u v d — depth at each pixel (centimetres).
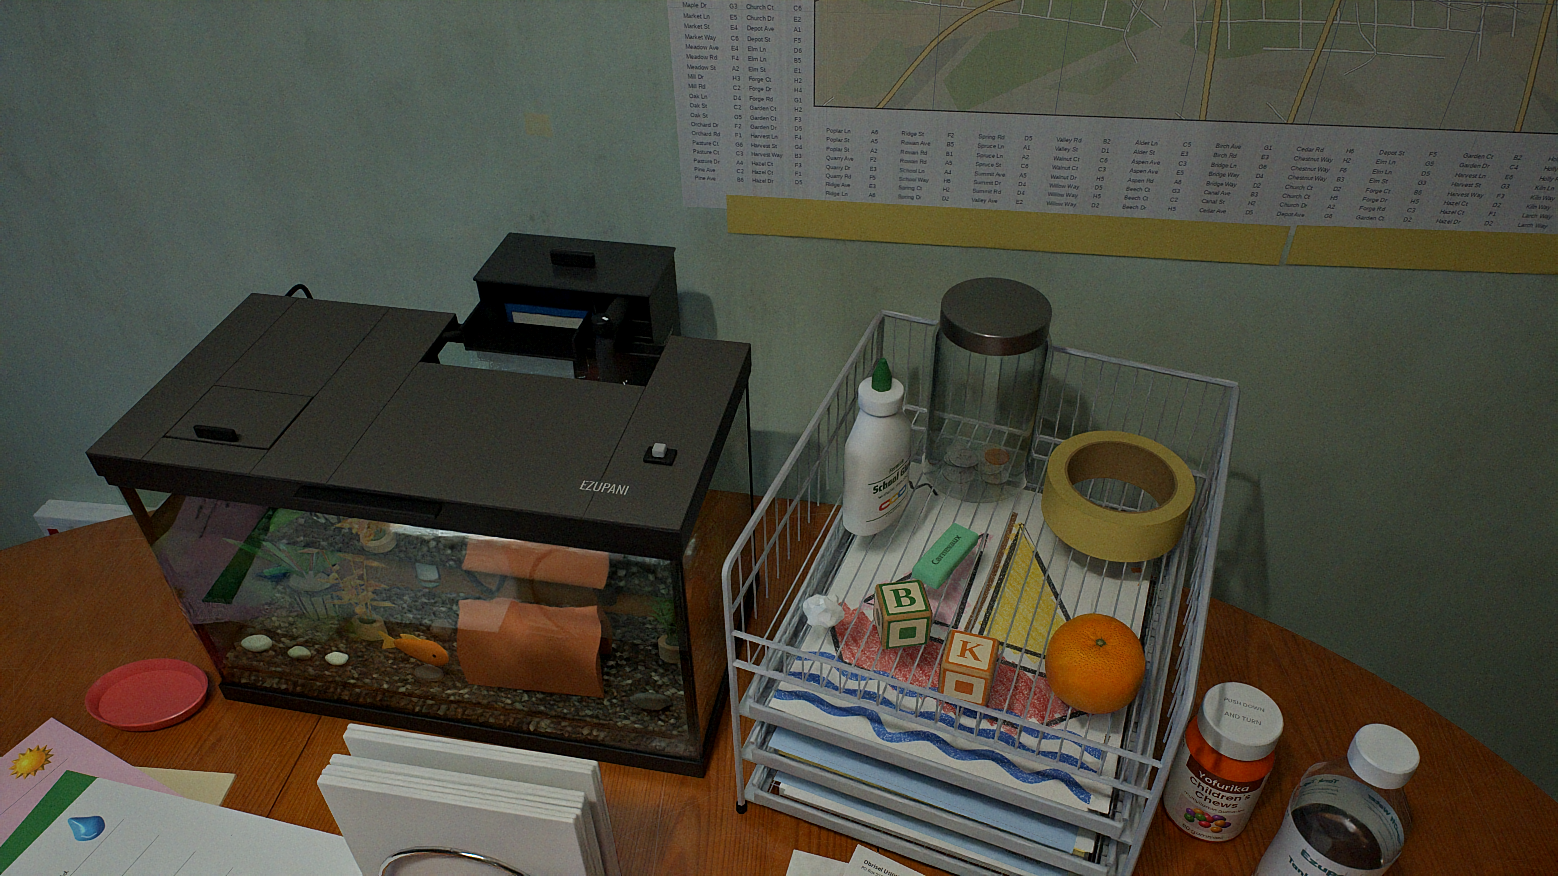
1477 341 93.6
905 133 88.0
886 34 83.2
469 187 96.2
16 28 91.9
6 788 85.3
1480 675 119.2
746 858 80.4
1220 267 92.2
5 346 115.2
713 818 82.9
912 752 72.4
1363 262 90.1
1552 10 76.4
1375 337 94.6
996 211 91.2
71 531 107.7
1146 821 65.6
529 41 87.1
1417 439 100.7
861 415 75.8
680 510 69.2
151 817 83.0
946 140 88.0
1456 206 86.3
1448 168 84.4
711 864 80.1
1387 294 91.9
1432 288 91.0
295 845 81.2
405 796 65.1
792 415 108.0
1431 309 92.2
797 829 82.1
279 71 91.4
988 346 74.4
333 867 79.8
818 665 78.0
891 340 100.9
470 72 89.4
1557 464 100.5
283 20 88.5
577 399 78.1
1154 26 80.4
